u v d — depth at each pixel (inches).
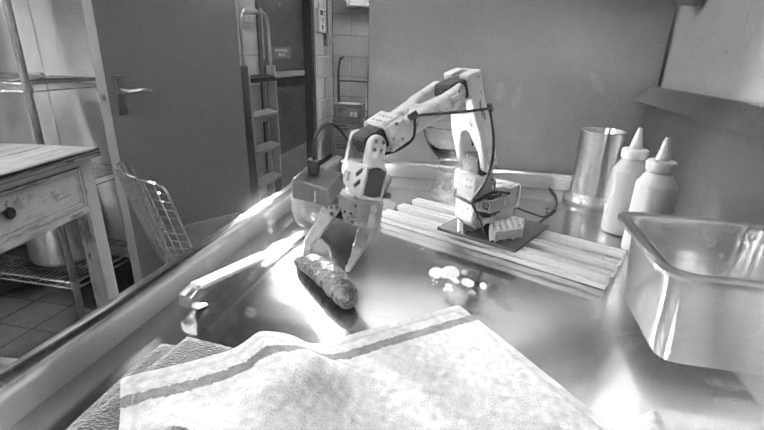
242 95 109.88
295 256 24.56
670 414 15.33
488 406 15.22
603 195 36.25
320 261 23.02
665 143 26.03
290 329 19.31
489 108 23.24
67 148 50.61
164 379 14.68
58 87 81.24
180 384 14.52
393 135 20.68
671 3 36.39
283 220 31.66
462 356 17.72
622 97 39.47
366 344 18.25
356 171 20.70
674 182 26.25
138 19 70.38
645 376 17.16
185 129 85.19
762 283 14.08
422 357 17.57
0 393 13.56
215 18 92.22
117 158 68.99
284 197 32.76
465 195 25.97
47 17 76.94
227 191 103.27
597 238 30.44
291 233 29.46
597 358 18.12
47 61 79.87
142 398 13.84
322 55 170.70
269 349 15.60
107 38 64.53
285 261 25.52
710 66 30.42
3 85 83.37
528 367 17.22
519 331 19.74
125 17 67.62
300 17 154.18
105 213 88.93
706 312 15.15
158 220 79.45
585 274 23.93
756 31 25.50
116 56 66.52
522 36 39.36
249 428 12.07
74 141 84.56
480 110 22.64
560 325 20.29
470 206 25.78
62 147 51.01
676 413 15.38
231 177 104.60
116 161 69.19
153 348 17.76
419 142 44.37
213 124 94.91
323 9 162.30
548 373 17.15
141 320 19.20
